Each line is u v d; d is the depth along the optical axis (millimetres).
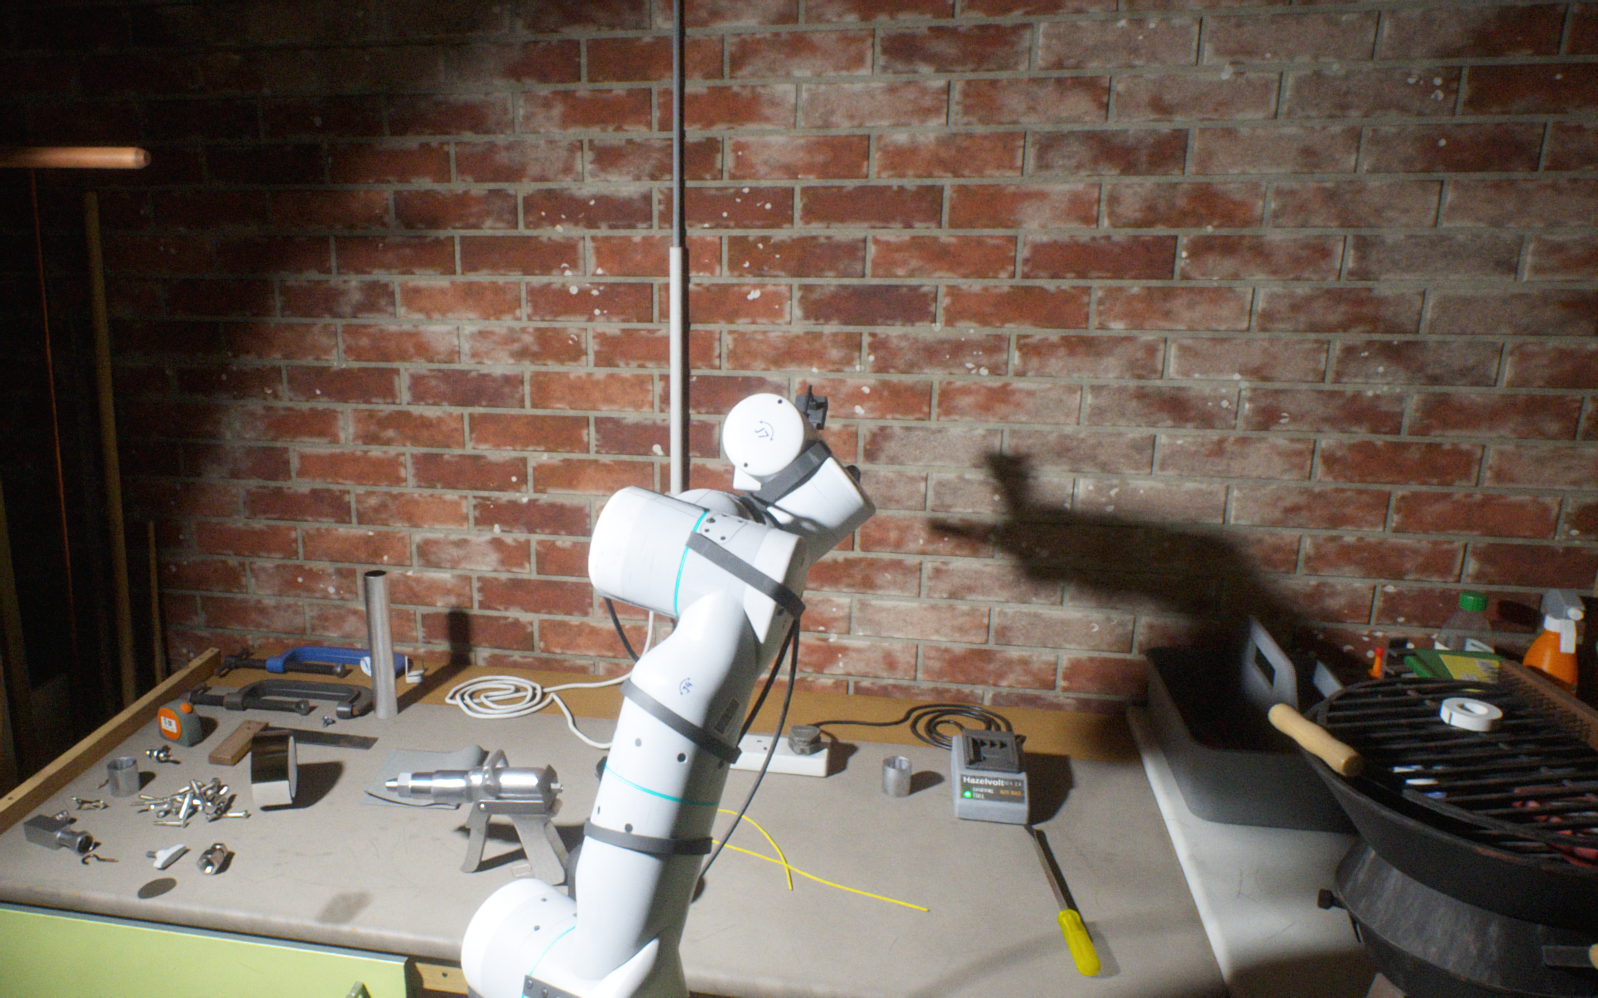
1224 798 1662
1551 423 1785
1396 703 1262
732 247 1968
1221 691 1957
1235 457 1892
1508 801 1075
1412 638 1910
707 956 1446
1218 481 1910
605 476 2123
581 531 2161
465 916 1529
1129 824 1712
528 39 1950
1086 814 1739
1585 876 997
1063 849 1654
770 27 1868
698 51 1897
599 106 1952
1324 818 1644
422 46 1987
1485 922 1103
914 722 2015
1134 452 1922
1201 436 1895
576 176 1990
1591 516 1808
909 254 1913
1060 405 1927
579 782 1848
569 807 1778
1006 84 1817
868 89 1859
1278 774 1634
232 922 1547
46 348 2239
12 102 2172
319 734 2000
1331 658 1944
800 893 1566
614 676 2218
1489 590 1869
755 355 2009
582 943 1047
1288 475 1883
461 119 2006
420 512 2219
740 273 1976
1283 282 1813
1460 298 1766
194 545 2342
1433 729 1194
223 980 1569
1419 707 1242
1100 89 1792
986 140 1844
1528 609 1861
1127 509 1948
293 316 2166
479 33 1962
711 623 1048
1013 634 2044
